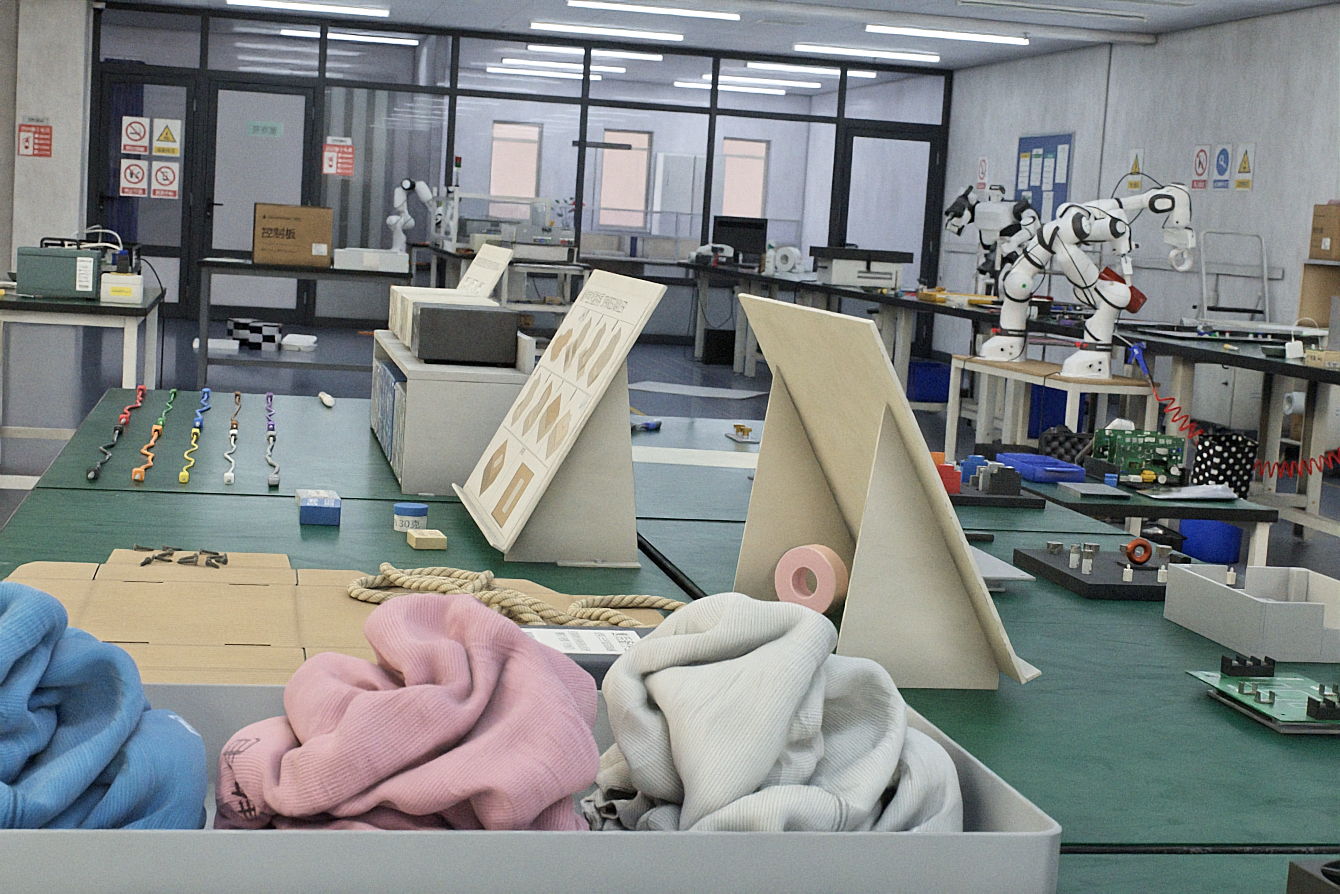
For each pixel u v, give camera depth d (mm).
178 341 15351
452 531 2344
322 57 17839
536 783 1033
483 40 19042
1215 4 12680
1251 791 1432
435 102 18152
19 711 1054
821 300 13355
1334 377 6617
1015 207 12972
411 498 2584
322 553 2145
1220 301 13530
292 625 1764
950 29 15259
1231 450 7606
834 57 18418
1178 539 7398
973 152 18338
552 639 1424
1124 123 15153
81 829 1050
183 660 1607
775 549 2028
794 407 2023
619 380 2170
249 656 1635
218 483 2607
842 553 2042
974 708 1630
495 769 1032
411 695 1051
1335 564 7838
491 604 1852
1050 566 2268
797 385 1962
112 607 1790
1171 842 1296
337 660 1106
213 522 2299
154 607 1801
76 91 17094
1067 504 4407
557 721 1059
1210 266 13658
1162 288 14403
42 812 1024
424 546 2208
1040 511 2848
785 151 23845
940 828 1152
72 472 2621
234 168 17823
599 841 1006
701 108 18543
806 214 23836
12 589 1078
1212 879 1225
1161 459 4817
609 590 2040
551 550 2178
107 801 1055
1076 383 8043
